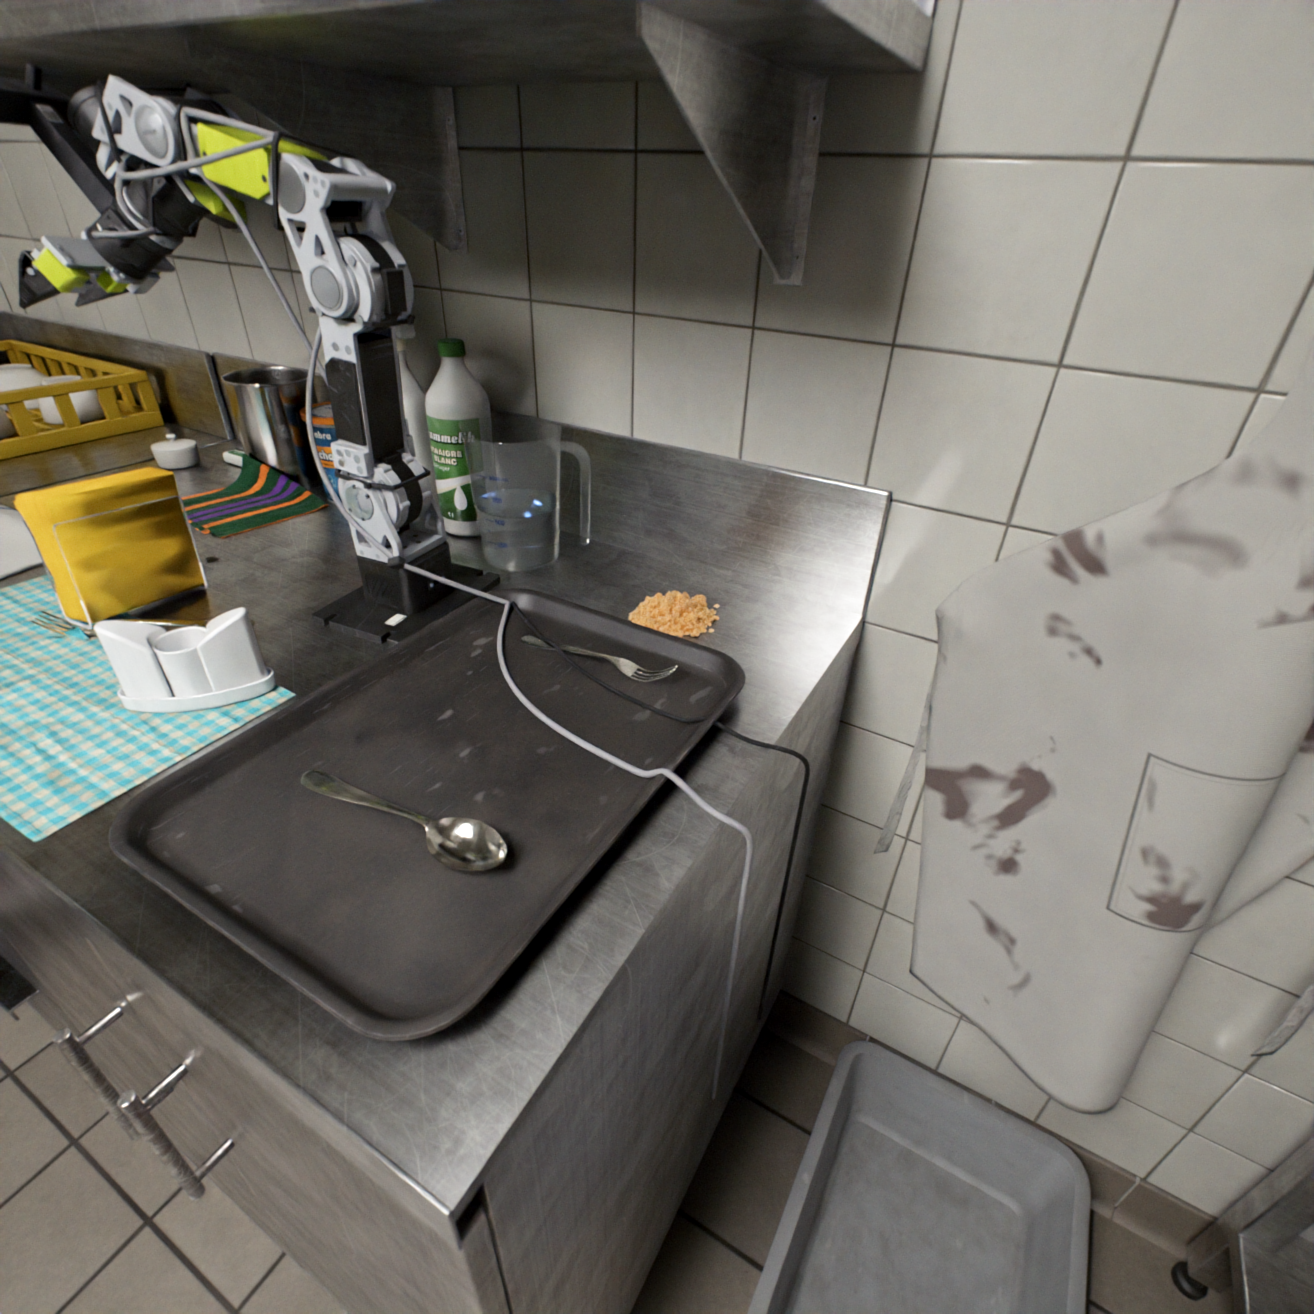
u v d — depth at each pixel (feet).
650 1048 1.891
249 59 2.085
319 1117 1.247
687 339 2.644
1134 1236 3.544
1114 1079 2.630
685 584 2.928
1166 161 1.798
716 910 2.083
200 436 4.343
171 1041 1.789
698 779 1.950
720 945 2.282
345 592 2.760
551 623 2.599
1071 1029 2.630
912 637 2.750
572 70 2.161
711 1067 2.837
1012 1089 3.624
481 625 2.567
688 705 2.212
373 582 2.567
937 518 2.491
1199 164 1.770
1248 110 1.686
